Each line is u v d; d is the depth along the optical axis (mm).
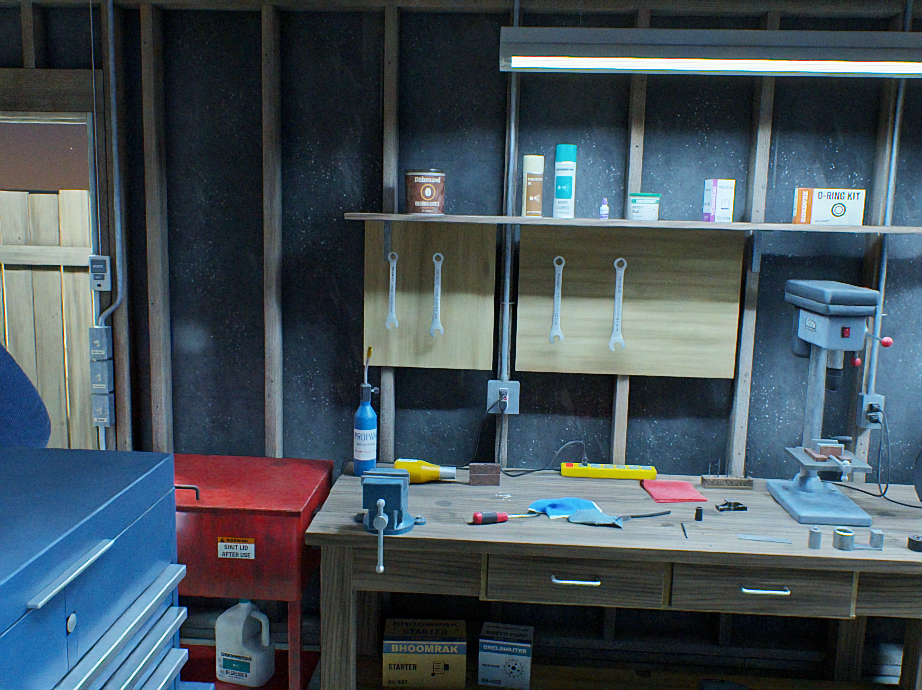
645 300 2827
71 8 2900
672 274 2809
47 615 954
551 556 2290
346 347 3023
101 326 2951
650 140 2852
